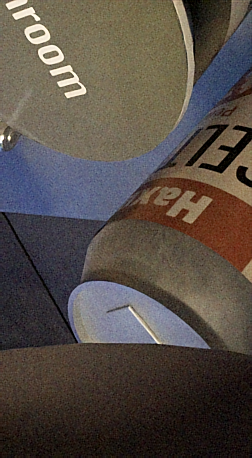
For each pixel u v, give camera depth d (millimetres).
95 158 307
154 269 303
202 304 298
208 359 88
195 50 271
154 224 310
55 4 279
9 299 2667
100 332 332
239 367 87
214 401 81
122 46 273
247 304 298
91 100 293
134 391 82
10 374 86
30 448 77
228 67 415
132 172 490
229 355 89
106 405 80
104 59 280
